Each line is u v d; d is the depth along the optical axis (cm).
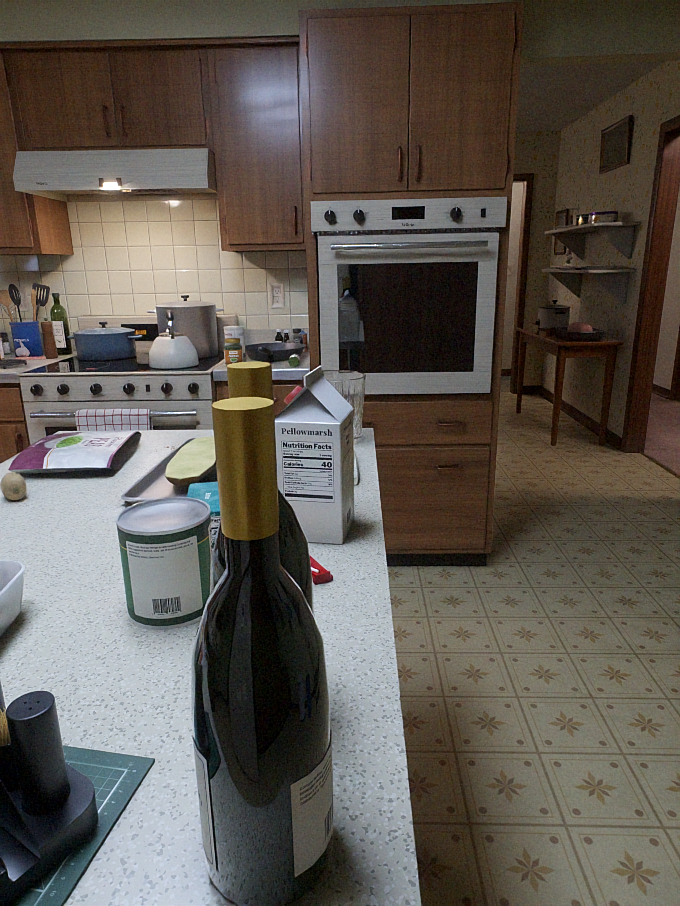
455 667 208.4
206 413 246.2
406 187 225.6
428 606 245.6
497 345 241.9
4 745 44.0
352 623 69.8
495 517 330.3
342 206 225.5
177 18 234.4
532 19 262.6
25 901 39.8
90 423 241.9
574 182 536.0
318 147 222.6
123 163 242.7
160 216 287.9
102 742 53.1
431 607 244.8
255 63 241.5
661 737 177.0
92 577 81.5
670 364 601.1
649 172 399.8
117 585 79.3
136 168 242.0
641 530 311.5
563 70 391.8
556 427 453.5
